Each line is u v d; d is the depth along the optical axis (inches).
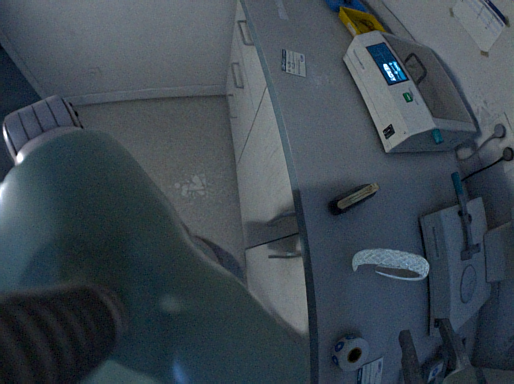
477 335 9.17
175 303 4.38
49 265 4.47
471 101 15.98
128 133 60.00
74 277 4.46
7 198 5.03
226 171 56.06
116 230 4.88
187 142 59.09
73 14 37.74
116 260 4.75
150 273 4.73
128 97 63.47
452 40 16.54
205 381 3.50
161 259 4.92
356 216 16.39
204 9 40.73
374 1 28.80
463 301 9.61
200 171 55.96
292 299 20.64
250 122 36.47
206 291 4.68
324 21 27.30
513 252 6.91
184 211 52.01
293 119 19.94
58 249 4.55
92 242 4.67
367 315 13.17
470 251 10.42
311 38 25.22
